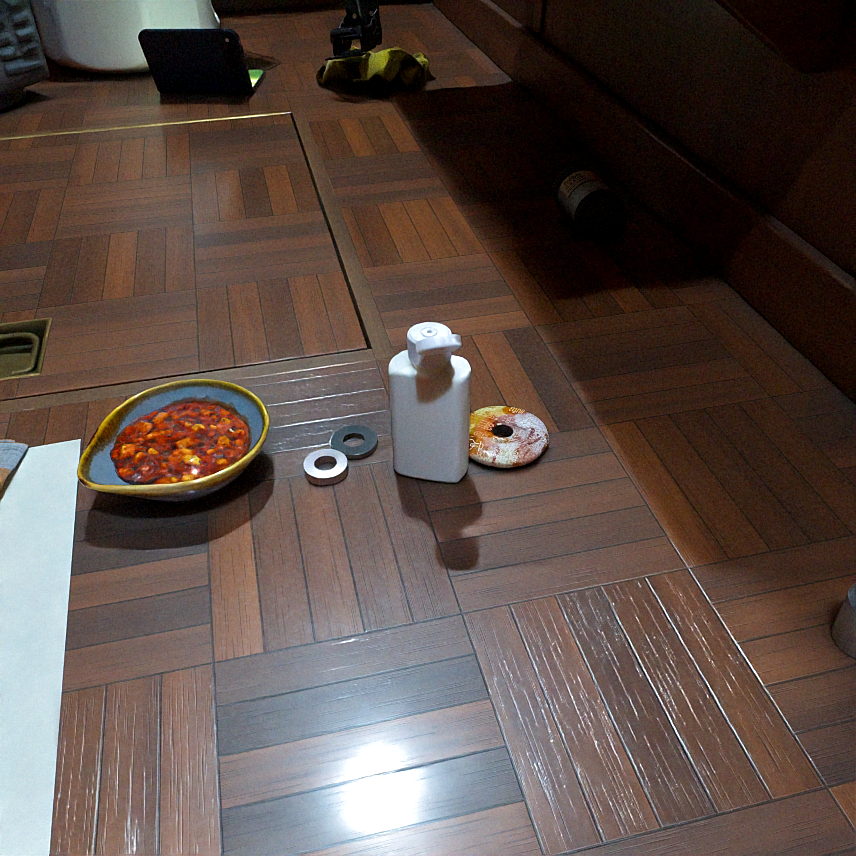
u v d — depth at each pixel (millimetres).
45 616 409
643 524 452
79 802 336
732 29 613
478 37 1172
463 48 1183
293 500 471
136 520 460
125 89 1059
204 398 507
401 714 365
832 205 538
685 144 702
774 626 398
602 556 435
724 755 348
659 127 740
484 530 450
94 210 777
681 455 496
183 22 1082
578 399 540
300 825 328
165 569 432
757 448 500
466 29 1222
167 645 395
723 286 650
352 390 551
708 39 645
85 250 714
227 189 810
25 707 370
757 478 479
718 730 357
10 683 380
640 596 414
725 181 647
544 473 485
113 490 435
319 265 687
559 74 911
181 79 1018
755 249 608
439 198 786
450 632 398
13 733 360
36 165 865
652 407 532
